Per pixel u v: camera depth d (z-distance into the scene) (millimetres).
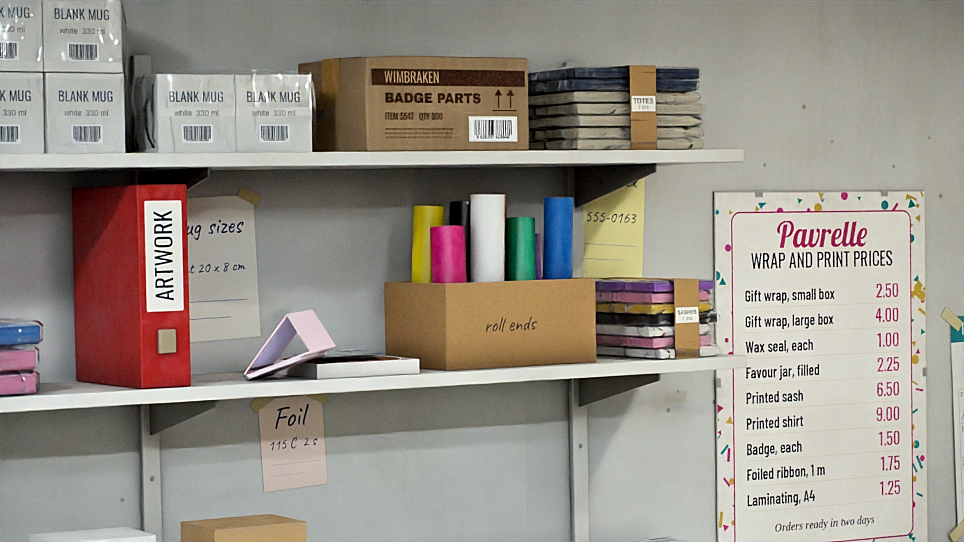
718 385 3886
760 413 3929
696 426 3873
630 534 3814
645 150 3520
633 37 3806
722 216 3888
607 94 3522
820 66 3985
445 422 3650
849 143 4017
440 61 3376
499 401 3695
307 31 3530
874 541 4046
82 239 3298
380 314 3594
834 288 3999
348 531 3572
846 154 4014
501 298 3438
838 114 4005
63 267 3352
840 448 4009
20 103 3142
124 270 3184
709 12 3876
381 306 3594
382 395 3597
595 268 3775
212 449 3465
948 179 4121
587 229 3767
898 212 4063
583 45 3761
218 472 3470
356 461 3577
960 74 4131
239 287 3481
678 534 3859
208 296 3457
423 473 3632
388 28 3595
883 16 4048
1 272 3309
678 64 3848
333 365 3292
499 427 3696
